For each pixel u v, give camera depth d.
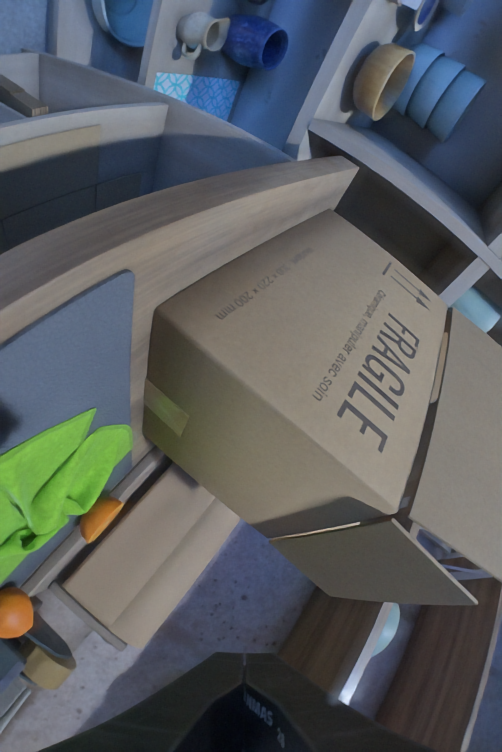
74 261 0.108
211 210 0.159
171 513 0.489
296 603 0.585
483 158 0.451
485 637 0.432
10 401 0.114
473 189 0.501
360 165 0.608
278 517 0.280
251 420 0.199
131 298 0.151
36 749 0.269
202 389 0.210
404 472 0.189
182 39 0.373
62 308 0.111
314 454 0.182
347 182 0.344
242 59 0.454
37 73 0.450
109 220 0.126
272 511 0.278
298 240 0.288
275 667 0.065
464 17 0.300
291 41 0.483
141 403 0.289
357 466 0.178
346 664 0.356
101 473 0.271
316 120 0.345
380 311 0.275
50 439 0.165
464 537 0.167
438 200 0.344
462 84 0.310
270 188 0.199
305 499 0.226
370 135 0.460
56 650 0.316
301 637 0.497
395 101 0.362
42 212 0.355
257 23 0.389
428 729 0.356
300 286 0.248
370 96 0.310
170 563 0.444
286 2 0.422
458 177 0.505
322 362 0.212
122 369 0.198
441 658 0.477
